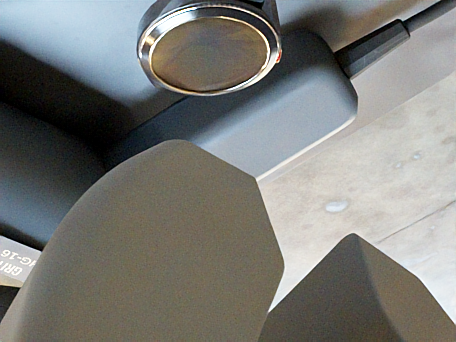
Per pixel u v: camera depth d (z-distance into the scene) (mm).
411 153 1932
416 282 100
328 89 258
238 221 77
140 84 290
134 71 283
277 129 268
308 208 2101
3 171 245
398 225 2274
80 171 273
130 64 280
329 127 274
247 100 262
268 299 64
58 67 274
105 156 290
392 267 98
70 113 299
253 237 75
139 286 53
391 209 2179
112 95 293
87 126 308
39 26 254
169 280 56
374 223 2238
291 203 2063
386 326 78
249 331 57
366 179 2012
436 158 1972
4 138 248
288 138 274
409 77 309
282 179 1951
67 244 54
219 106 268
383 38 262
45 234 261
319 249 2332
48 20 253
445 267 2622
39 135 265
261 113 261
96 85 287
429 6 273
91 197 64
